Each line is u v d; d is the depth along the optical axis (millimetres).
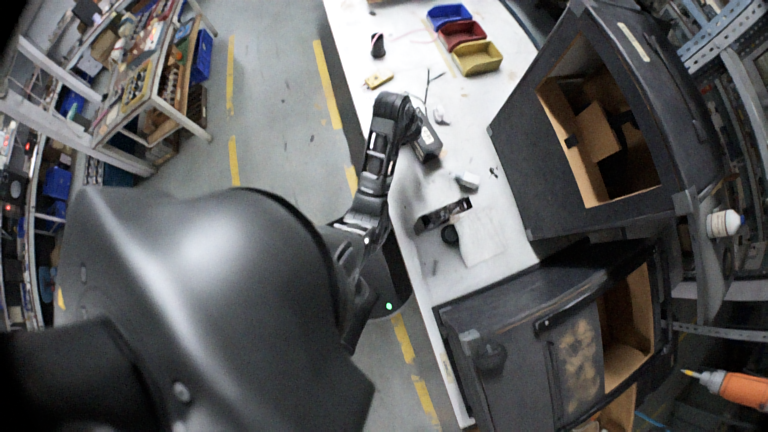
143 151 1705
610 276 485
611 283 465
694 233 455
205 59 1739
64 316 54
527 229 795
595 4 275
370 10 966
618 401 599
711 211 456
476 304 677
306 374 91
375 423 1401
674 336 759
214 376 61
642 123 281
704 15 182
